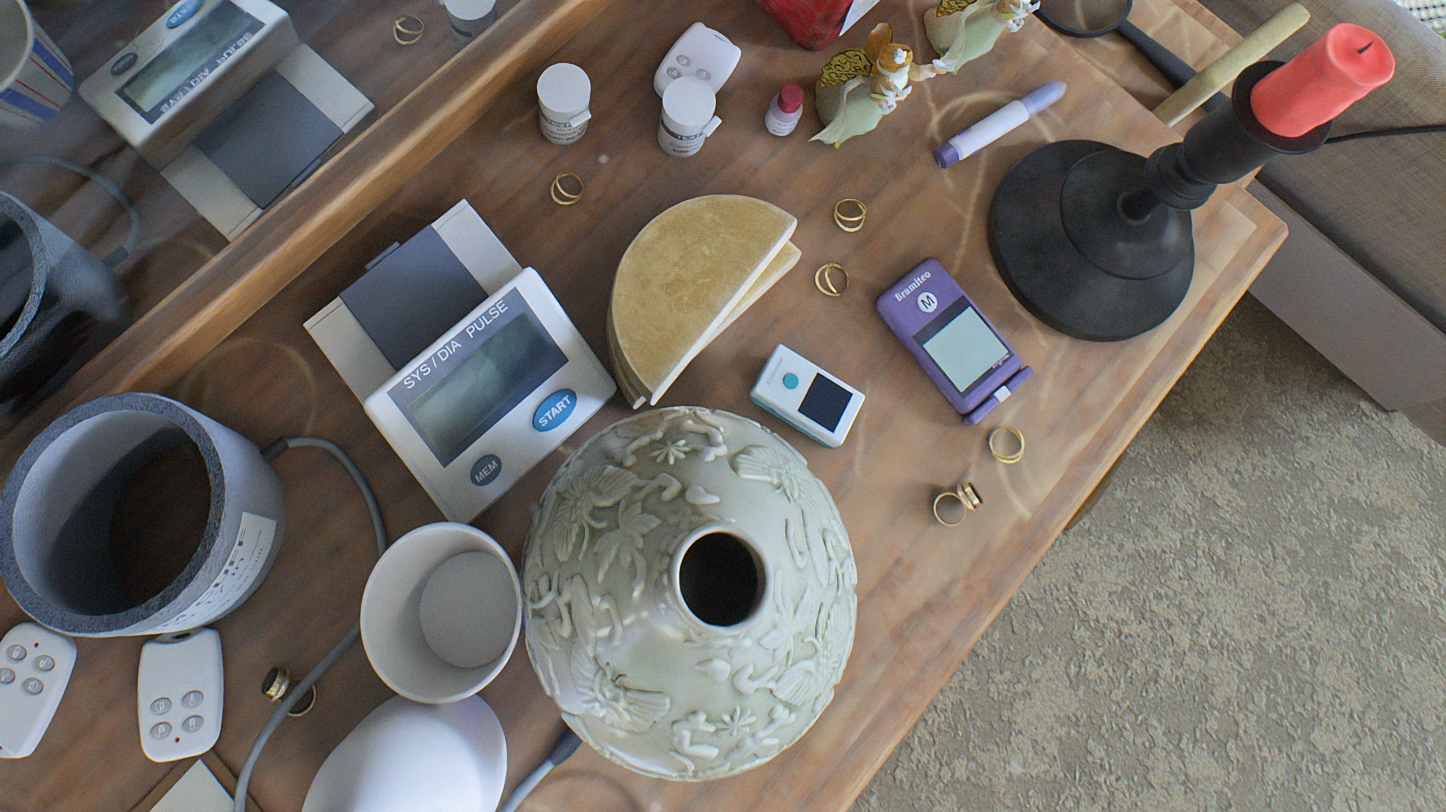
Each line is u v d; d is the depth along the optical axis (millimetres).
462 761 553
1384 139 1122
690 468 572
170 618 586
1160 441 1523
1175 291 771
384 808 520
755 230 741
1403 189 1143
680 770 559
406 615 664
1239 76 589
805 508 577
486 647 674
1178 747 1379
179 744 644
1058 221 770
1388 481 1515
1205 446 1523
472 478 692
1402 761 1384
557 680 569
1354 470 1519
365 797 523
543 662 575
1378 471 1520
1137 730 1385
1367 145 1142
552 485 627
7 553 570
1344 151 1169
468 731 583
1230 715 1396
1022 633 1423
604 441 619
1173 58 1071
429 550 661
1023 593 1441
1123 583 1451
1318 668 1421
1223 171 623
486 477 695
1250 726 1392
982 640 1418
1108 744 1378
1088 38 1092
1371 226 1206
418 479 686
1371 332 1269
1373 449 1531
